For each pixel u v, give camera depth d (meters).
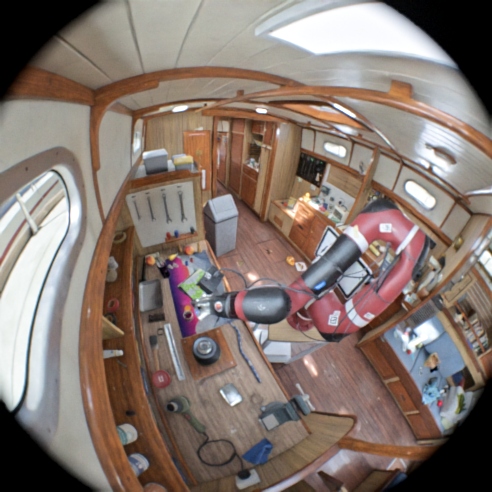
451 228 0.681
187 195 0.987
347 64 0.129
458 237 0.552
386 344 1.039
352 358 1.327
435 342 0.714
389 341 1.047
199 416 0.451
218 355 0.631
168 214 0.984
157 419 0.398
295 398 0.453
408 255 0.265
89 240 0.284
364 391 0.998
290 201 2.710
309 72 0.226
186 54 0.151
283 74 0.279
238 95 0.559
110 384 0.312
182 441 0.341
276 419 0.415
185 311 0.814
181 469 0.222
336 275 0.398
